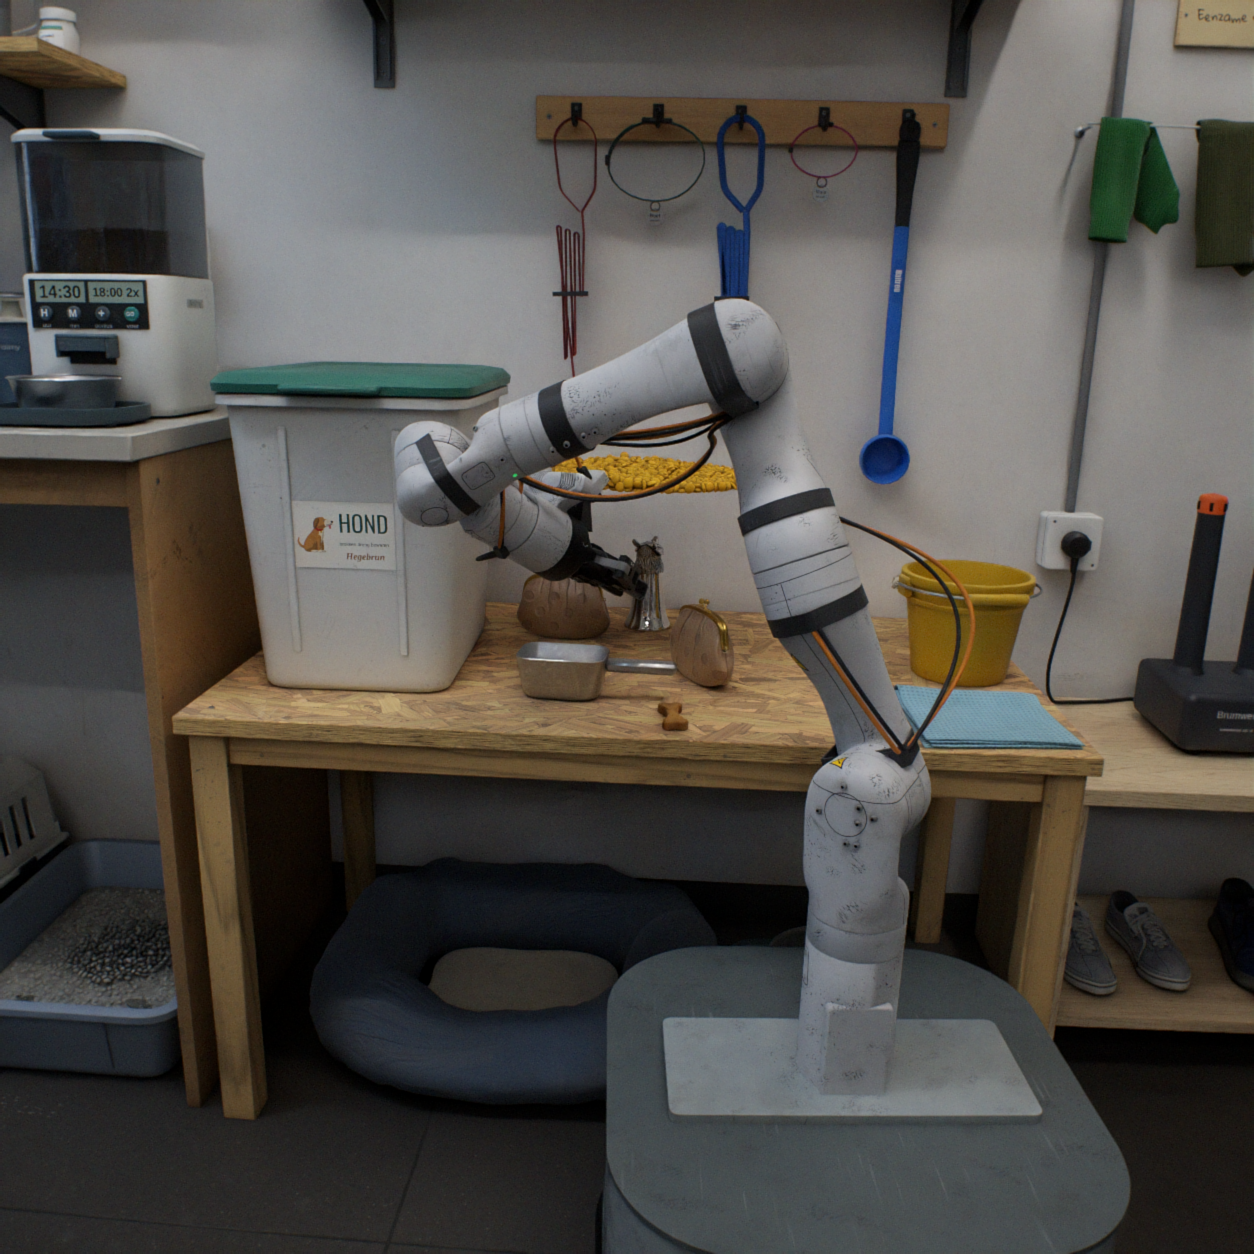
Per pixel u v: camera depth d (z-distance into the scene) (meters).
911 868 1.912
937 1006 1.200
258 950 1.631
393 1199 1.301
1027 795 1.254
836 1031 1.023
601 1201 1.275
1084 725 1.671
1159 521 1.733
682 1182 0.941
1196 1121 1.460
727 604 1.810
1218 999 1.586
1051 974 1.300
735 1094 1.039
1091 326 1.647
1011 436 1.713
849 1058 1.031
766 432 1.028
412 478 1.042
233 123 1.661
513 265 1.692
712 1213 0.908
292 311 1.729
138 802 1.969
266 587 1.327
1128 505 1.730
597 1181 1.339
